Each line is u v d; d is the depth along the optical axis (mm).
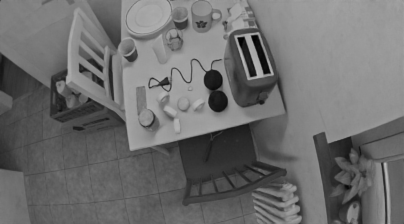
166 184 1505
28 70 1197
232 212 1457
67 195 1457
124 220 1431
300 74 708
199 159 1101
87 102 1200
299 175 855
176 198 1481
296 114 806
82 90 808
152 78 893
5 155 1510
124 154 1553
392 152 375
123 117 1283
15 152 1525
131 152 1556
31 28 833
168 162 1543
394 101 287
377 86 337
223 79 898
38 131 1585
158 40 780
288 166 973
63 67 1346
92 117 1271
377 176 448
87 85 835
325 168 578
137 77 901
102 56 1371
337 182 513
